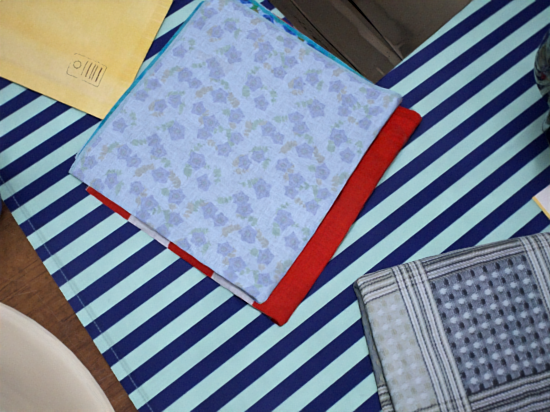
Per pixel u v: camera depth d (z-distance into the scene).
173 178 0.754
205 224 0.739
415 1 0.850
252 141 0.772
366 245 0.749
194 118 0.778
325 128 0.781
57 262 0.729
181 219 0.739
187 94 0.787
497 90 0.817
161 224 0.737
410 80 0.816
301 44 0.818
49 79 0.792
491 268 0.722
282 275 0.726
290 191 0.755
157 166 0.758
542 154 0.793
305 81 0.799
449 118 0.802
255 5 0.837
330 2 0.845
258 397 0.694
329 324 0.720
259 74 0.799
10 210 0.745
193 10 0.834
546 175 0.785
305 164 0.766
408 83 0.815
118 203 0.746
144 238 0.741
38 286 0.721
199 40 0.811
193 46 0.809
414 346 0.696
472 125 0.801
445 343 0.701
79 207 0.749
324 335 0.716
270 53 0.809
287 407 0.692
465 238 0.757
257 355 0.707
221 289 0.727
